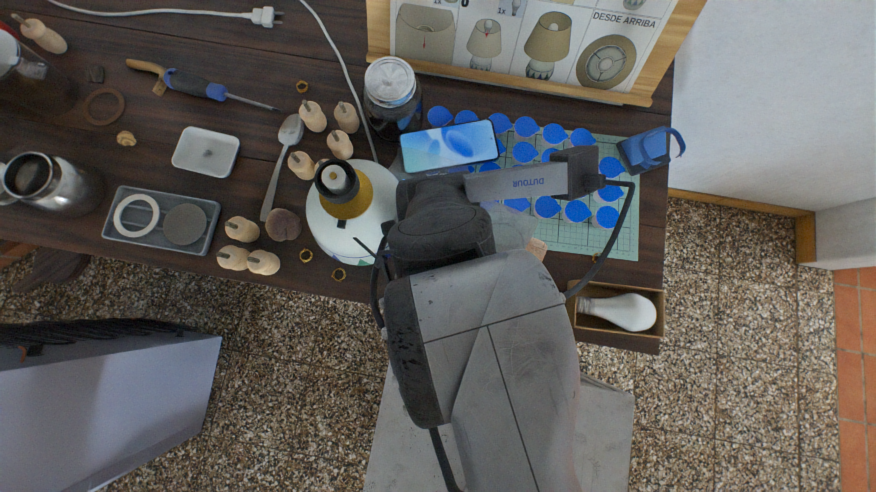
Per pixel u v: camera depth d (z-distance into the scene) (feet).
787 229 4.842
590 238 1.980
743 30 2.277
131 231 1.967
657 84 2.028
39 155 1.807
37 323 3.130
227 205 2.008
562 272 1.952
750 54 2.445
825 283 4.710
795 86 2.648
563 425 0.414
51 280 4.511
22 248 4.561
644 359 4.515
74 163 1.891
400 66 1.759
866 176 3.644
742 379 4.479
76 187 1.863
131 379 3.155
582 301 1.826
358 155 2.069
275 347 4.510
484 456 0.404
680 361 4.514
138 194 1.971
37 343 2.602
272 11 2.199
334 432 4.332
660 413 4.399
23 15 2.225
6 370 2.199
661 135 2.001
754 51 2.416
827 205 4.418
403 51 2.089
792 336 4.580
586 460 1.765
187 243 1.928
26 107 1.998
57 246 1.959
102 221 1.986
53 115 2.087
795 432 4.370
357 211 1.436
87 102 2.105
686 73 2.713
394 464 1.756
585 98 2.138
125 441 3.167
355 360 4.488
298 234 1.945
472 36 1.975
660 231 1.998
